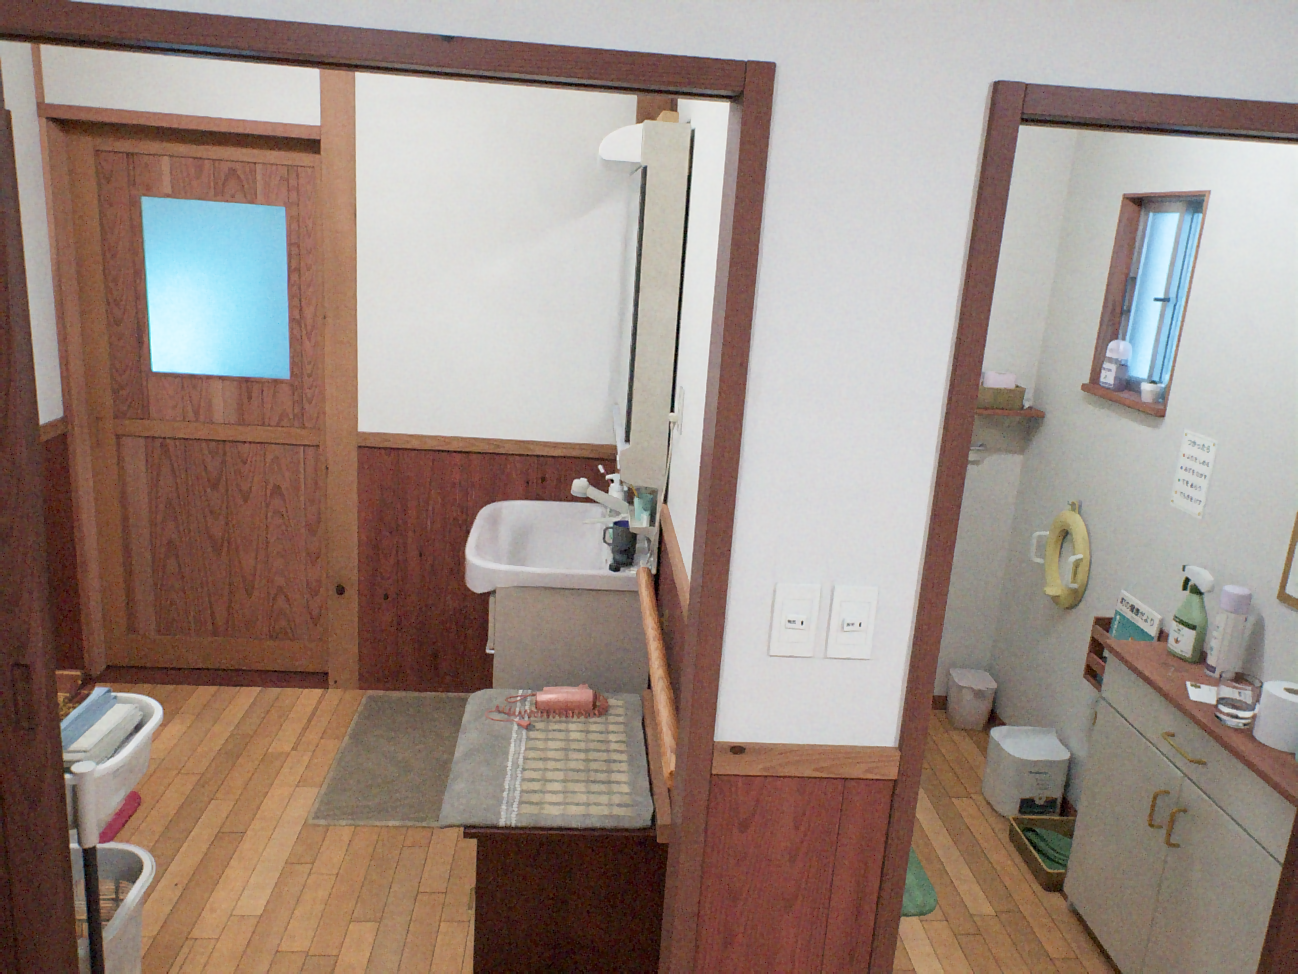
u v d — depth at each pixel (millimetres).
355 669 3807
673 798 1766
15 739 1586
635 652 3052
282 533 3793
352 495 3636
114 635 3843
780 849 1666
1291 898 1816
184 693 3716
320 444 3707
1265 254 2493
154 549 3778
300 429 3690
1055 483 3500
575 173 3415
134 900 1995
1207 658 2492
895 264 1442
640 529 2952
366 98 3314
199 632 3872
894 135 1396
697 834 1641
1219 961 2177
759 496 1517
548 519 3653
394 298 3482
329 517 3651
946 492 1518
